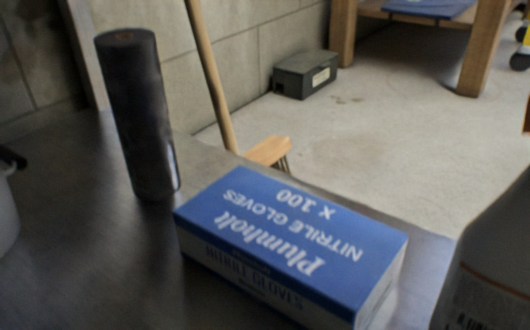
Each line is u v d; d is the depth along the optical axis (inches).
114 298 17.30
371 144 41.91
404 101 49.89
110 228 20.91
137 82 18.70
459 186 35.71
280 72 50.58
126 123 19.88
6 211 19.39
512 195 11.23
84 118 31.26
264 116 47.77
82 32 28.97
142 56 18.27
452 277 13.35
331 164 39.14
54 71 30.37
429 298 16.79
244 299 17.04
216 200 18.10
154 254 19.32
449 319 13.94
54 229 20.99
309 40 57.09
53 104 31.16
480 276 12.26
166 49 37.89
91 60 30.23
